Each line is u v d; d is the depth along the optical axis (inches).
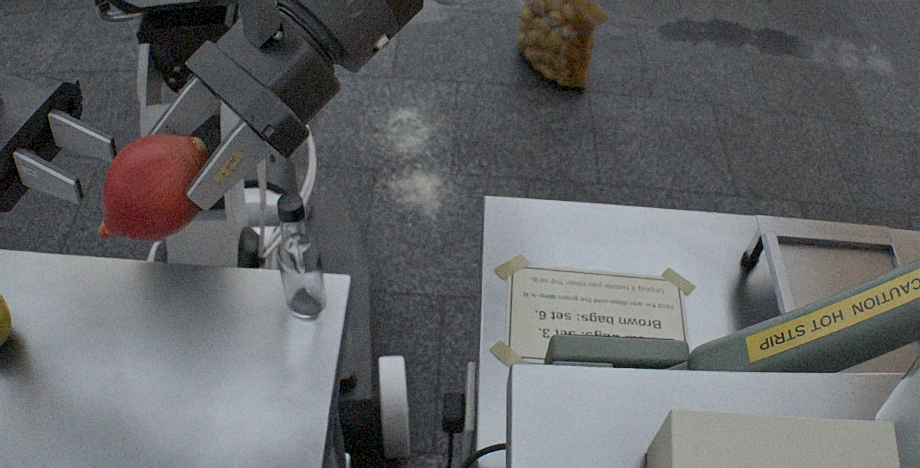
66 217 74.07
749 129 89.08
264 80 18.60
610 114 88.75
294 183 63.47
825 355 19.61
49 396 29.85
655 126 87.97
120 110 85.06
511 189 79.91
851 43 105.18
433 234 75.40
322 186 69.50
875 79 99.59
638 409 14.28
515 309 29.12
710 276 30.73
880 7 114.79
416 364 65.97
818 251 28.87
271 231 56.58
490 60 93.97
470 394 31.52
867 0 115.65
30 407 29.38
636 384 14.64
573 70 88.47
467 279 72.14
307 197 46.12
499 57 94.49
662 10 104.81
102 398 30.10
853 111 93.79
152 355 31.69
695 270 30.89
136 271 34.50
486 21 99.54
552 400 14.33
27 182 19.57
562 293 29.72
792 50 101.61
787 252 28.73
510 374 14.71
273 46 19.07
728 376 14.84
